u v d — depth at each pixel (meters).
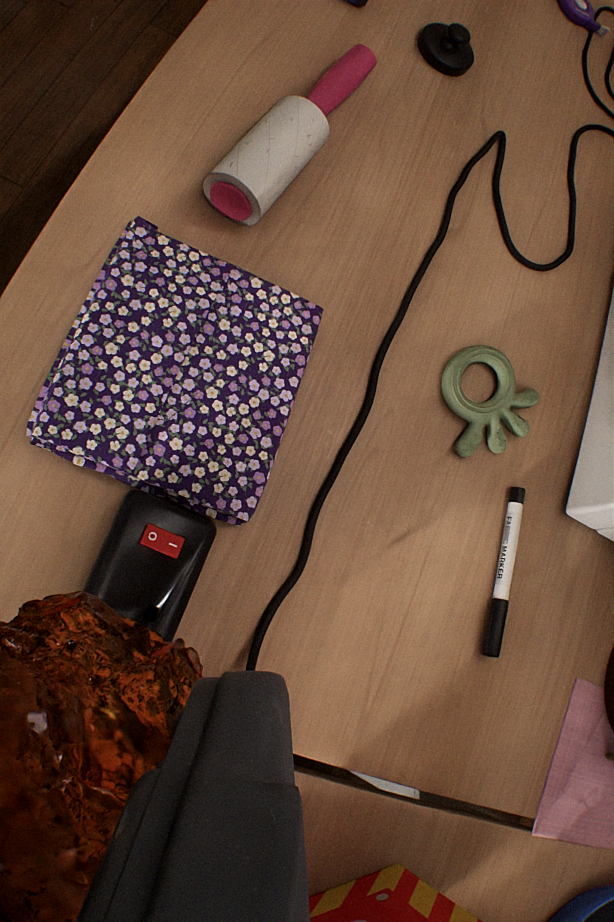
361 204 0.520
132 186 0.447
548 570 0.538
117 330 0.412
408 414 0.506
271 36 0.514
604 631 0.554
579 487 0.539
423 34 0.568
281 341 0.456
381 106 0.547
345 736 0.447
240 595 0.434
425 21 0.590
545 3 0.678
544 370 0.569
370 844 0.442
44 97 1.173
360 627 0.464
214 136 0.478
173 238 0.437
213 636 0.423
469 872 0.469
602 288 0.619
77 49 1.214
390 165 0.539
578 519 0.543
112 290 0.414
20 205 1.129
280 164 0.444
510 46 0.633
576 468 0.553
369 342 0.502
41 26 1.189
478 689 0.495
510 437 0.542
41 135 1.161
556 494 0.553
